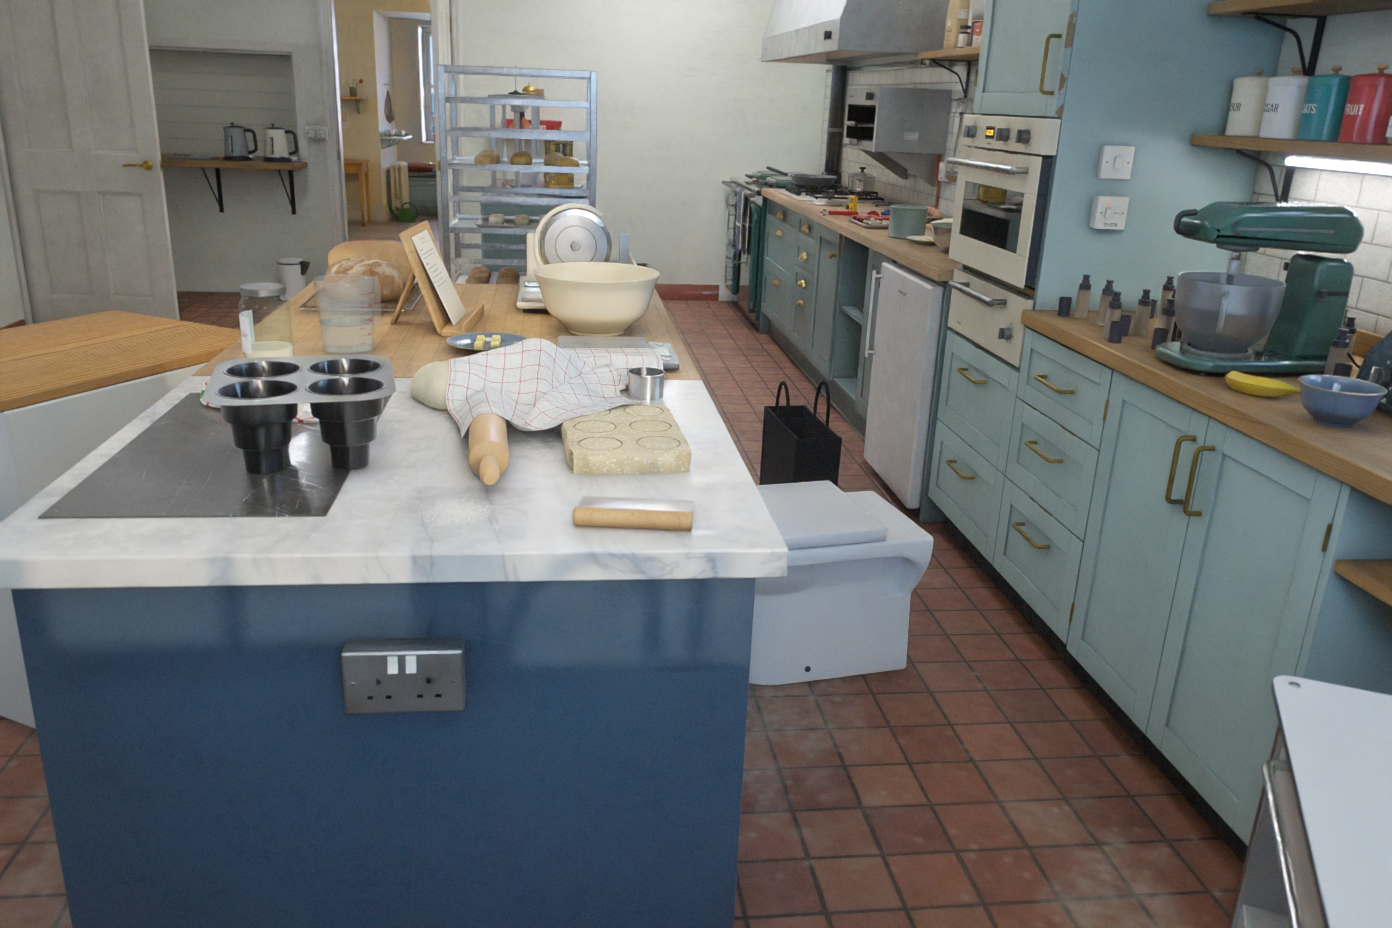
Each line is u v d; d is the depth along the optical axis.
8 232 5.822
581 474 1.545
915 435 3.815
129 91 5.744
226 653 1.327
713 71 7.516
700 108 7.586
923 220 4.366
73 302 6.067
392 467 1.542
